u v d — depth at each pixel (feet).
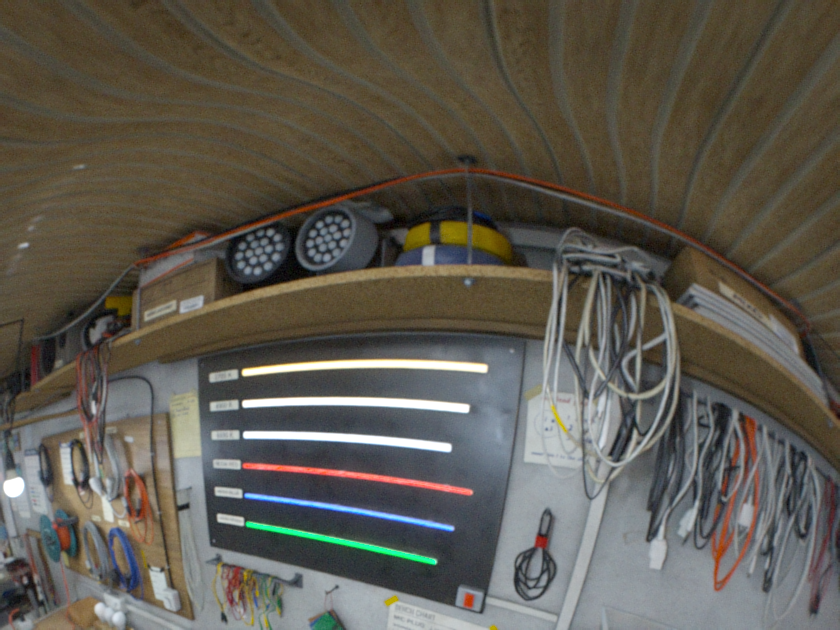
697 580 2.062
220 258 1.794
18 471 6.333
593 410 1.975
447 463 2.583
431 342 2.216
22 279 1.396
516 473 2.425
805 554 1.445
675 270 0.912
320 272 1.699
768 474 1.333
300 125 0.594
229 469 3.524
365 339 2.398
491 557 2.742
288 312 2.040
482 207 1.419
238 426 3.250
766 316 0.511
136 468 4.174
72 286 2.069
